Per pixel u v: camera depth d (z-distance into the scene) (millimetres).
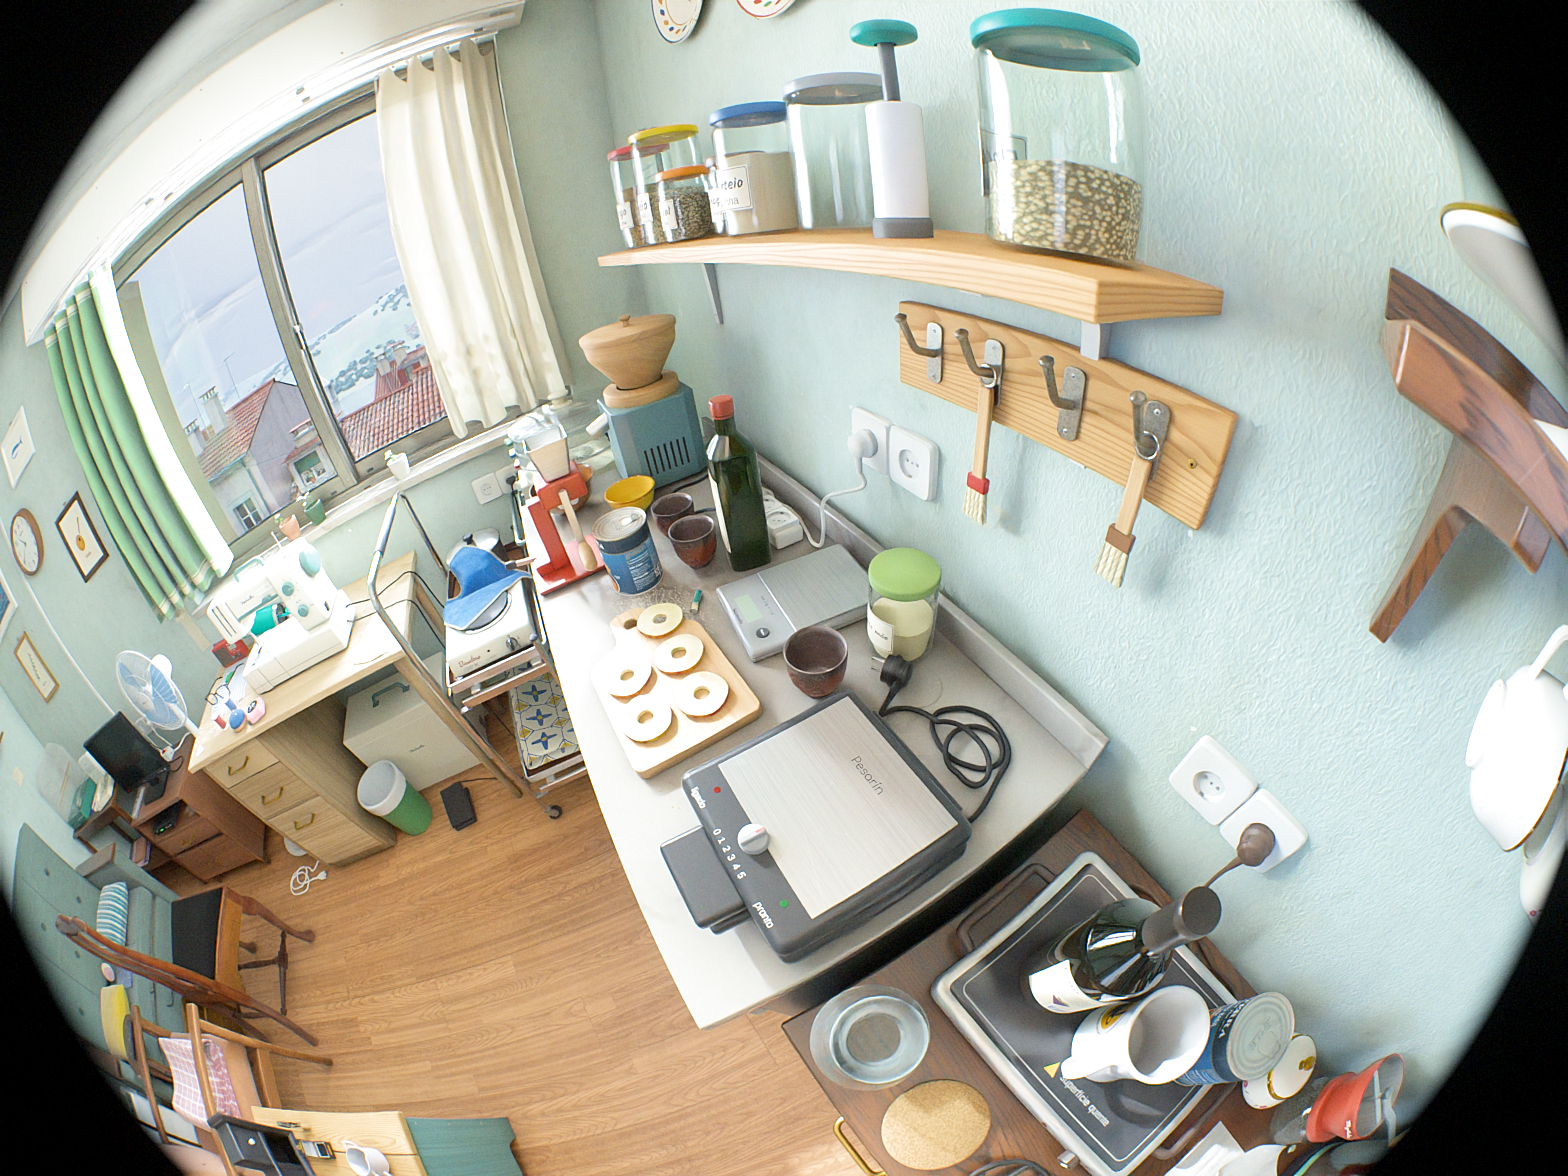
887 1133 292
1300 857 260
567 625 777
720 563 847
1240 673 314
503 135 853
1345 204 93
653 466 1019
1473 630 94
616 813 531
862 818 409
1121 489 377
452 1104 701
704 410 1280
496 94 759
